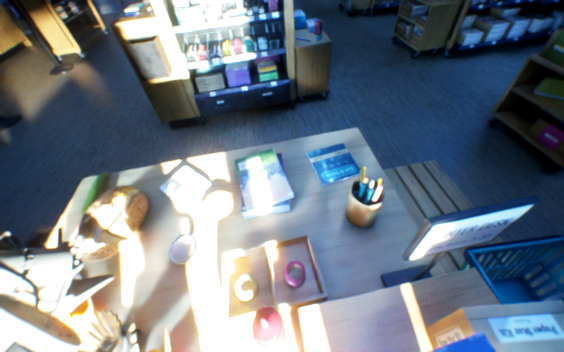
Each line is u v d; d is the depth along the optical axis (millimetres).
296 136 2074
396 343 378
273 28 2090
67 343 204
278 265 595
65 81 3240
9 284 337
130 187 736
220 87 2041
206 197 750
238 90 2040
